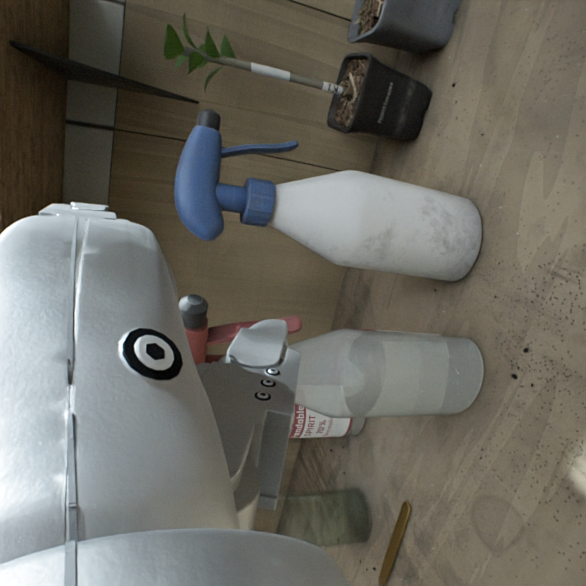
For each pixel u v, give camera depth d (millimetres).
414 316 441
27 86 322
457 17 396
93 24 421
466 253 346
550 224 281
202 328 256
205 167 288
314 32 484
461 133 383
